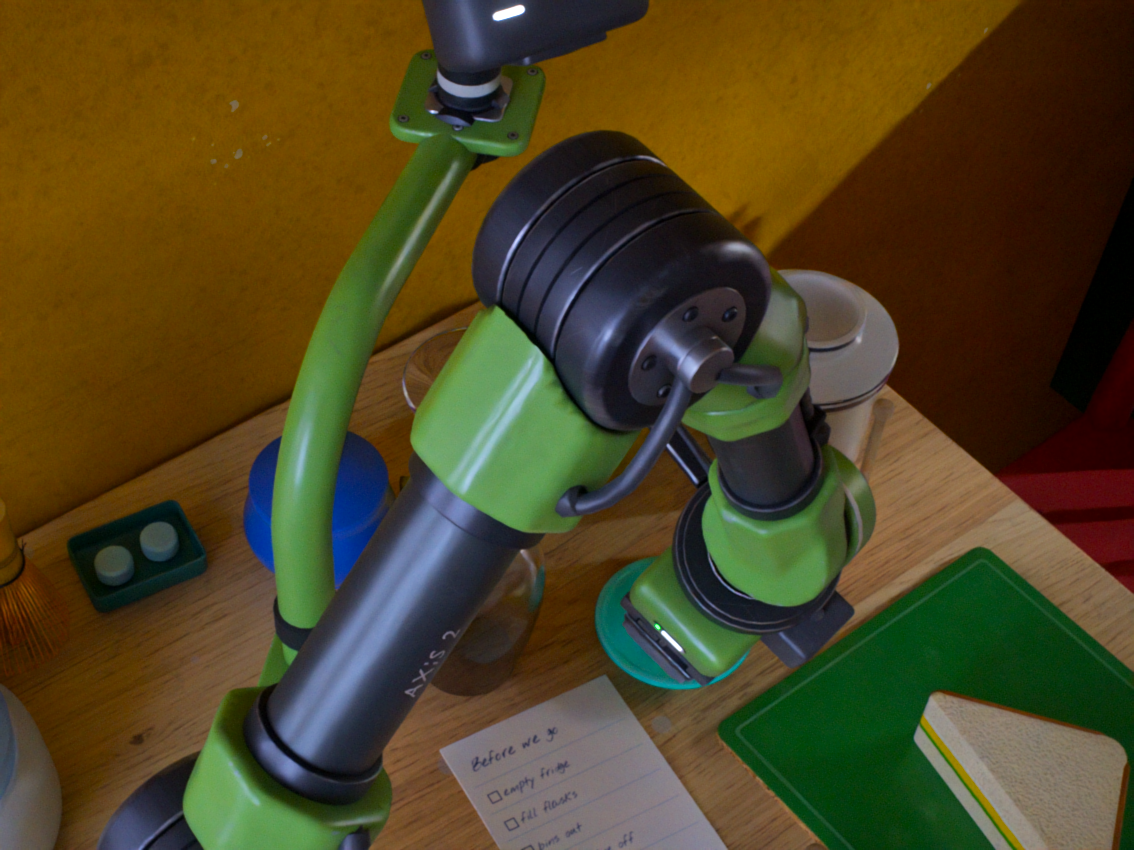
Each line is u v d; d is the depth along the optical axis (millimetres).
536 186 497
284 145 1020
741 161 1318
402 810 967
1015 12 1417
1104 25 1520
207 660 1025
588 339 482
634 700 1012
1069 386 1966
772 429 589
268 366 1142
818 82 1311
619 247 482
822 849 832
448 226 1159
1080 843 903
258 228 1052
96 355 1040
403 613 546
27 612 1019
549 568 1068
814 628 767
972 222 1613
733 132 1287
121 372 1062
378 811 591
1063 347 1944
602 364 483
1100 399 1534
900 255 1570
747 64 1243
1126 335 1494
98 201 963
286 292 1105
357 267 758
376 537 553
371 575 550
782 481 626
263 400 1161
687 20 1170
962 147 1509
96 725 997
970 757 939
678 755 990
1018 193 1631
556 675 1021
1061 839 904
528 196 497
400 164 1091
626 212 485
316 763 573
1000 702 1006
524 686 1017
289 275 1096
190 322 1070
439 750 990
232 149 998
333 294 755
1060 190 1680
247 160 1010
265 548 1019
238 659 1025
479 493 517
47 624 1039
